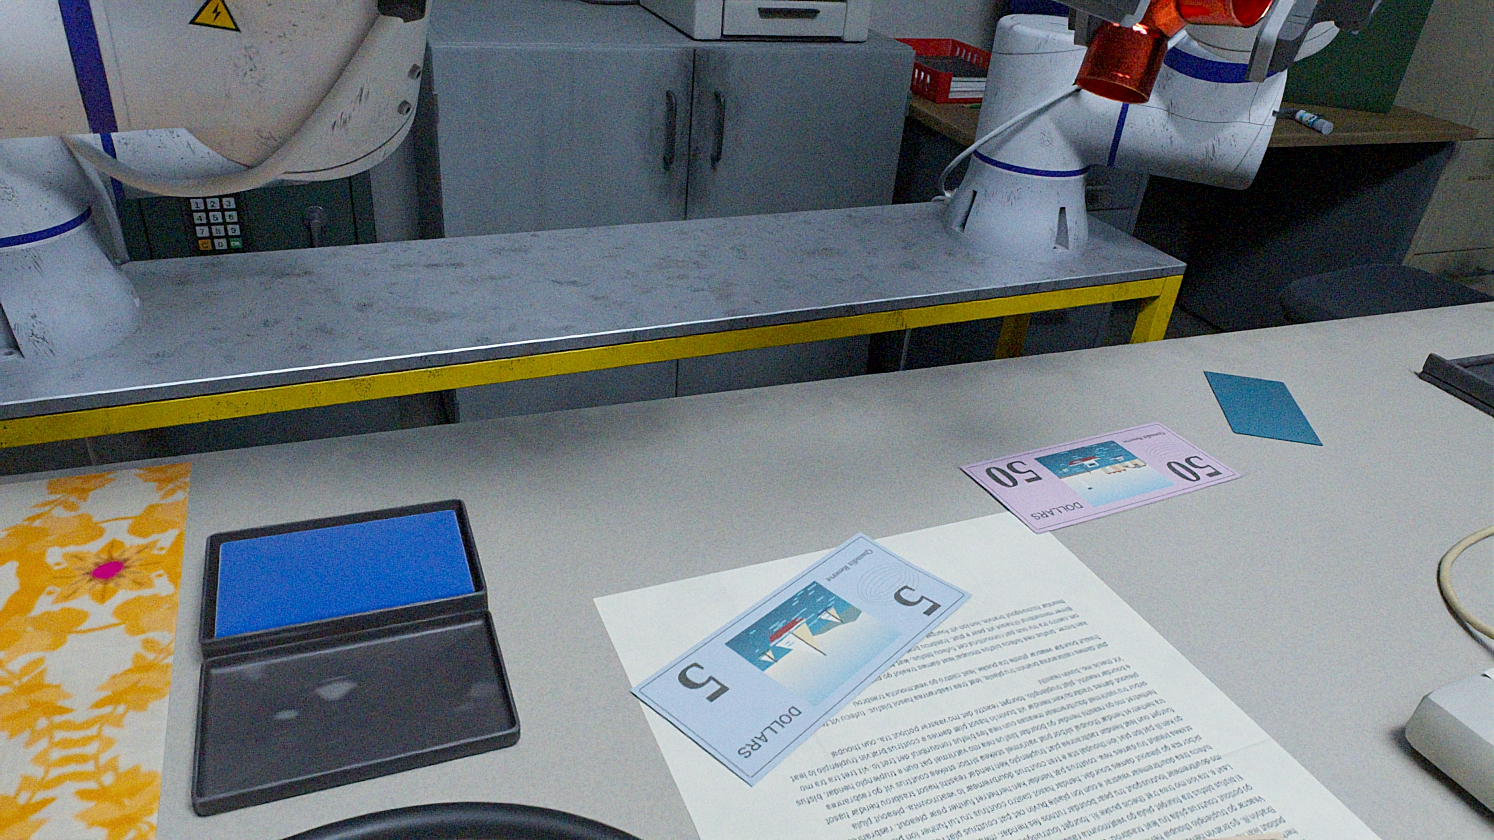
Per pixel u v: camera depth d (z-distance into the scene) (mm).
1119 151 1298
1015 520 540
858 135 2057
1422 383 731
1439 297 2148
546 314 1110
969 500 553
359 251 1214
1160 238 3128
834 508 536
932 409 637
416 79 416
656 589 468
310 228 1827
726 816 366
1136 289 1404
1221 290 3084
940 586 485
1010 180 1352
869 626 457
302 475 521
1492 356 753
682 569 483
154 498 494
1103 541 531
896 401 642
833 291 1232
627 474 547
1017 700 427
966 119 2052
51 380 910
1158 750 410
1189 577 511
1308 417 671
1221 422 654
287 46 362
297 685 398
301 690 396
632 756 386
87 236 948
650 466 555
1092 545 527
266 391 965
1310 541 547
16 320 902
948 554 510
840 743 399
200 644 397
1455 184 2582
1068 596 489
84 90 344
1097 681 441
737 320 1149
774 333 1181
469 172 1810
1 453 2062
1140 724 422
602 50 1788
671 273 1237
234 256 1172
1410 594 514
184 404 939
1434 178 2463
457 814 343
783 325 1181
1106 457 601
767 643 442
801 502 538
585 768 379
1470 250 2743
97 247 965
